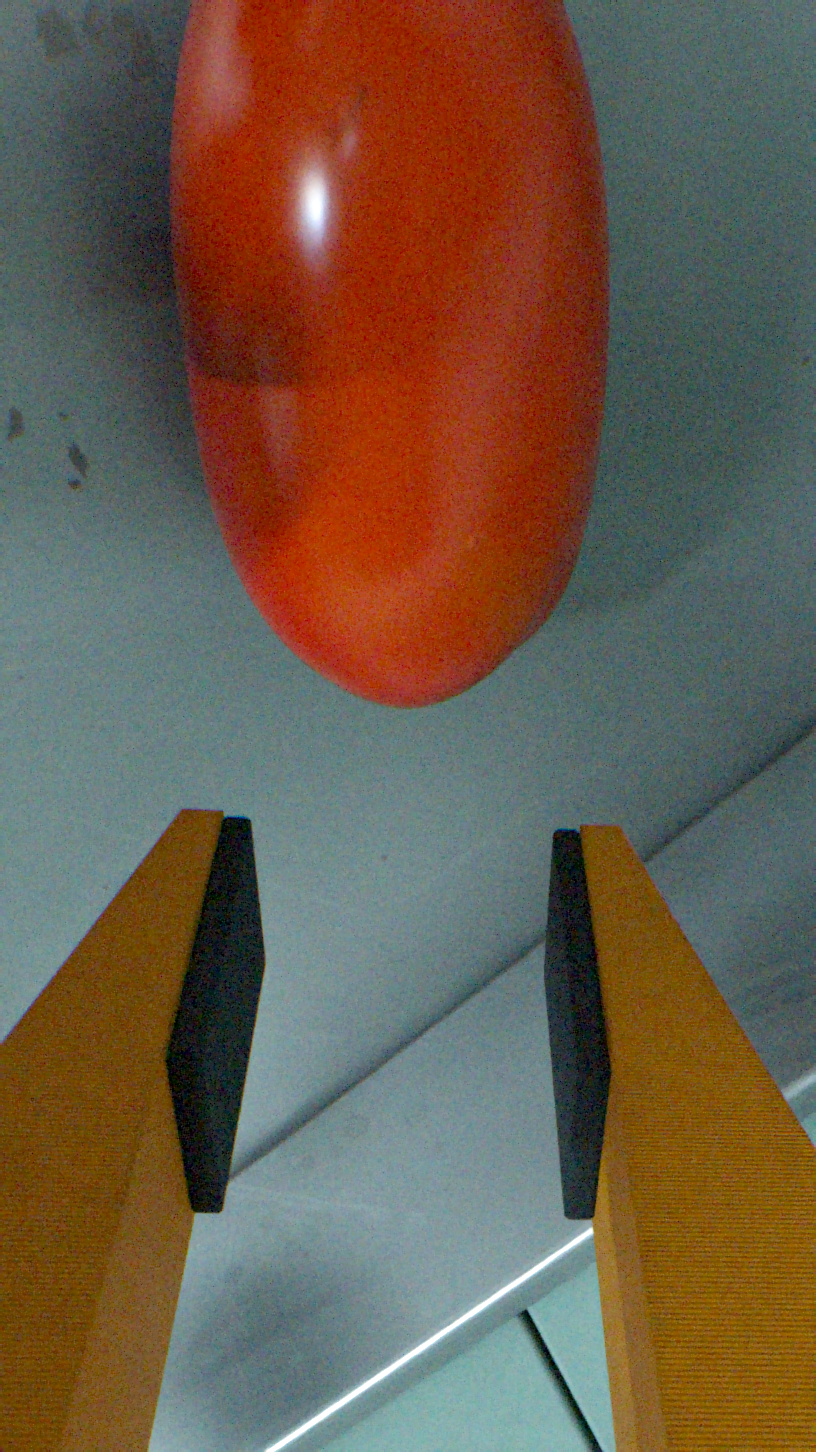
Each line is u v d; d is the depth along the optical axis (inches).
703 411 8.79
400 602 7.10
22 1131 2.98
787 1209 2.91
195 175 6.13
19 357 7.19
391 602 7.10
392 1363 11.27
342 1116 12.23
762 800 11.13
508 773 10.32
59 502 7.75
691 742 10.80
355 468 6.61
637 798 11.02
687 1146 3.05
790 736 11.16
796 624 10.33
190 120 6.06
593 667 9.90
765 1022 10.56
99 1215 2.79
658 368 8.48
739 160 7.83
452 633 7.30
